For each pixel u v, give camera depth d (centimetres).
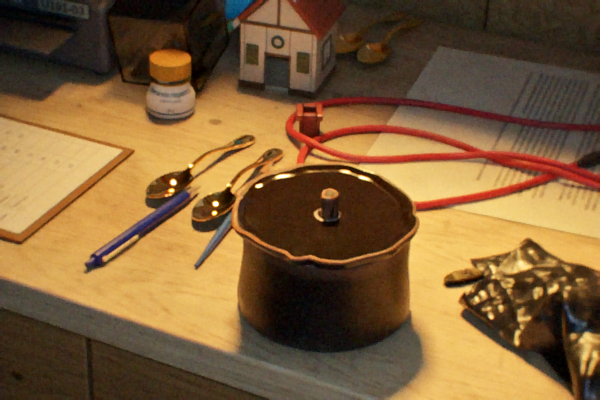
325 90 126.7
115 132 118.6
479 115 122.5
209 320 95.5
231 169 113.7
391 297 92.2
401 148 117.4
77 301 97.1
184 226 105.9
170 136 118.3
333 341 91.4
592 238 106.0
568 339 87.8
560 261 99.9
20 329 104.1
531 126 121.6
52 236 104.1
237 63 131.2
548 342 91.4
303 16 120.8
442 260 102.8
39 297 98.5
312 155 116.1
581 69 132.2
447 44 136.3
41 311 99.1
